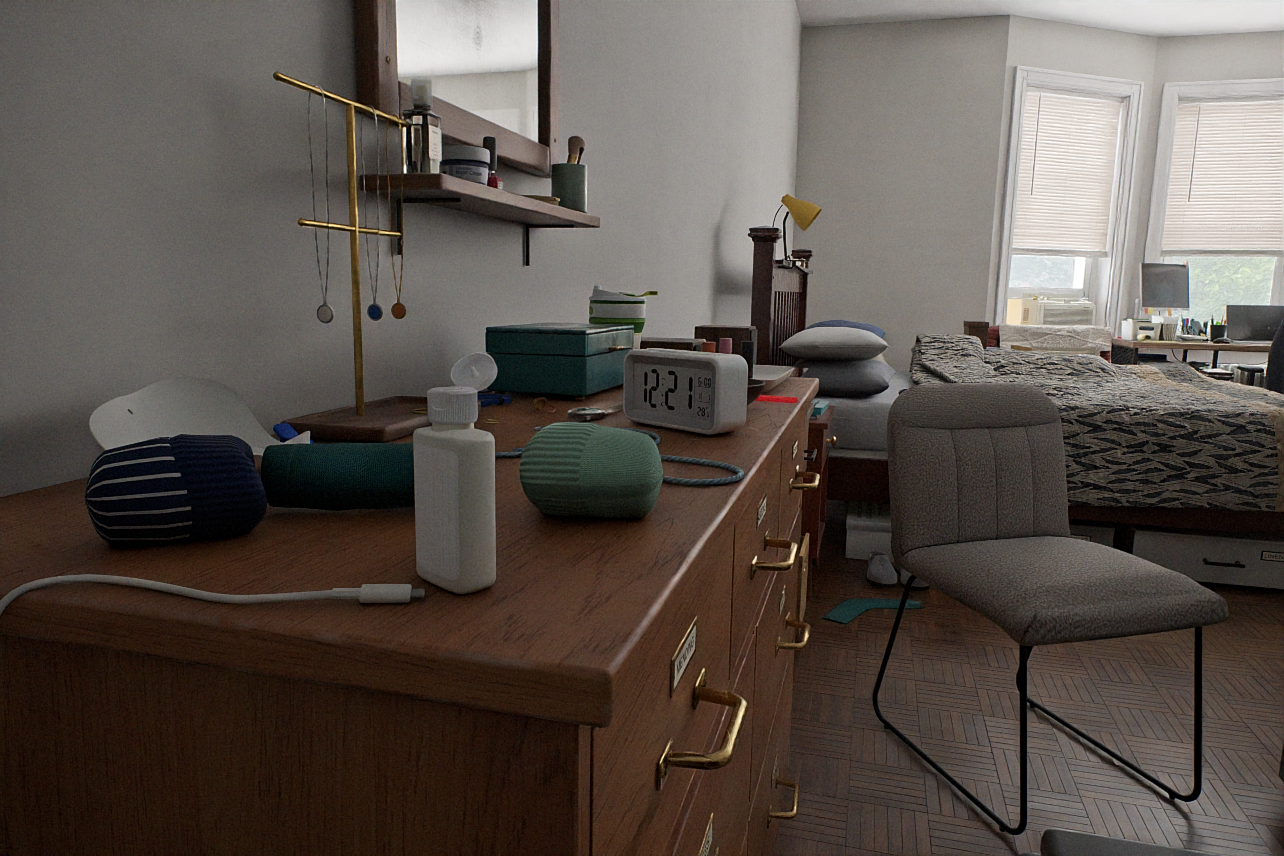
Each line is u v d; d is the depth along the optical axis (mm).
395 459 531
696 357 845
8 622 399
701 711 625
